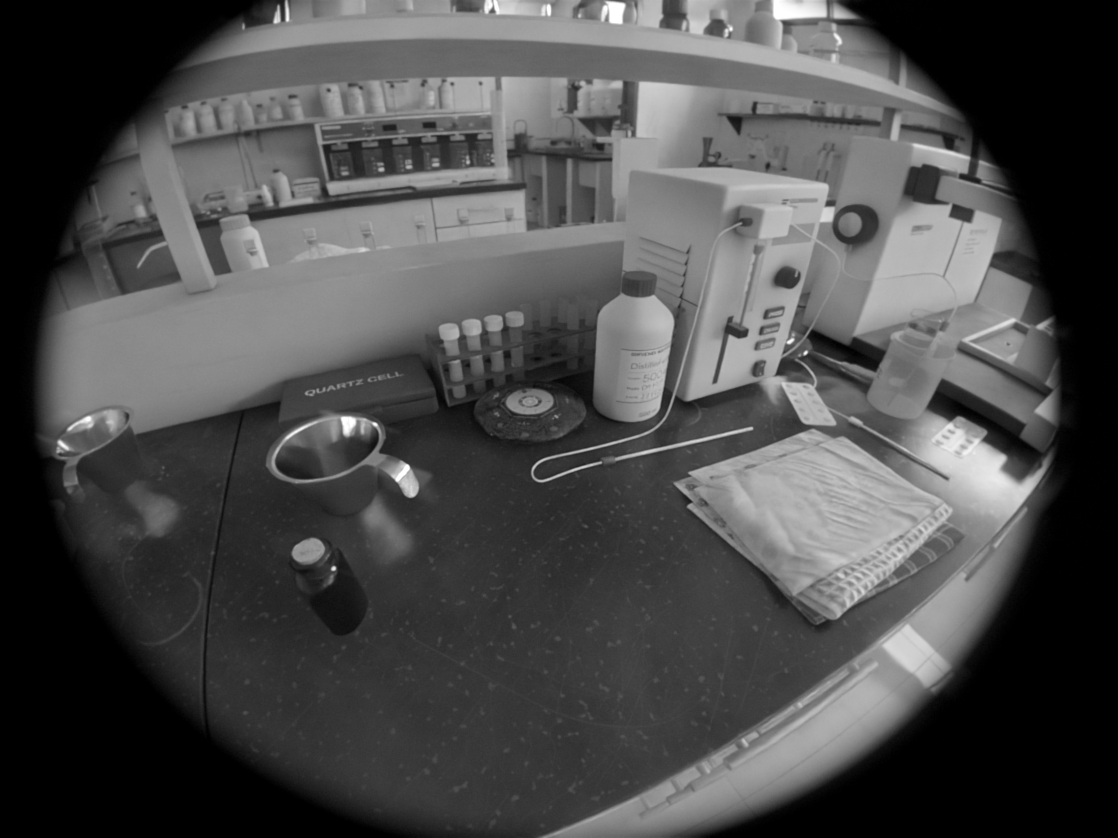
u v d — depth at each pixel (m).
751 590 0.320
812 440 0.459
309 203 1.891
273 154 2.224
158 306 0.452
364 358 0.573
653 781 0.214
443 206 2.140
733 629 0.294
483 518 0.388
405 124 2.042
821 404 0.526
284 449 0.377
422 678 0.269
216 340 0.483
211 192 2.063
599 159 3.788
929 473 0.417
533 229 5.166
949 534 0.338
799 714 0.304
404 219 2.100
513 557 0.353
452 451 0.468
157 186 0.408
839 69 0.497
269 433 0.498
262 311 0.489
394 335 0.572
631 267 0.545
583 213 4.596
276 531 0.374
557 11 4.639
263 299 0.482
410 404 0.507
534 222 5.523
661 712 0.249
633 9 0.592
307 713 0.245
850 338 0.639
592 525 0.380
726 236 0.406
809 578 0.306
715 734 0.235
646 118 2.952
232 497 0.409
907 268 0.603
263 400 0.546
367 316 0.544
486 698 0.259
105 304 0.476
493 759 0.228
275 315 0.497
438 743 0.235
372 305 0.539
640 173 0.479
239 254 0.893
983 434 0.465
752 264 0.439
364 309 0.538
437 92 2.382
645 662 0.277
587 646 0.288
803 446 0.451
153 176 0.400
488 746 0.234
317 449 0.408
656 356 0.456
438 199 2.112
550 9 4.752
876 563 0.314
